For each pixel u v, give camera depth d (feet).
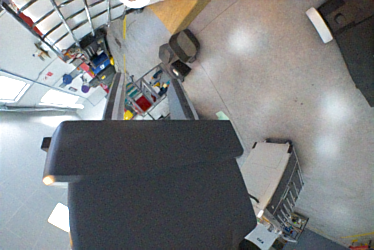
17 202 2.295
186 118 0.245
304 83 1.958
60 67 8.129
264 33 1.911
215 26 2.601
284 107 2.871
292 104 2.586
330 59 1.171
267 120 3.790
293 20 1.277
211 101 5.672
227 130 0.209
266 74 2.647
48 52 5.467
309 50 1.424
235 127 5.794
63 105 14.527
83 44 7.202
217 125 0.206
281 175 2.669
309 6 0.882
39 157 5.996
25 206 2.629
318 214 4.435
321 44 1.157
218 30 2.647
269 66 2.419
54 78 8.406
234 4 1.817
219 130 0.200
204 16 2.537
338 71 1.150
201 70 4.474
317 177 3.177
